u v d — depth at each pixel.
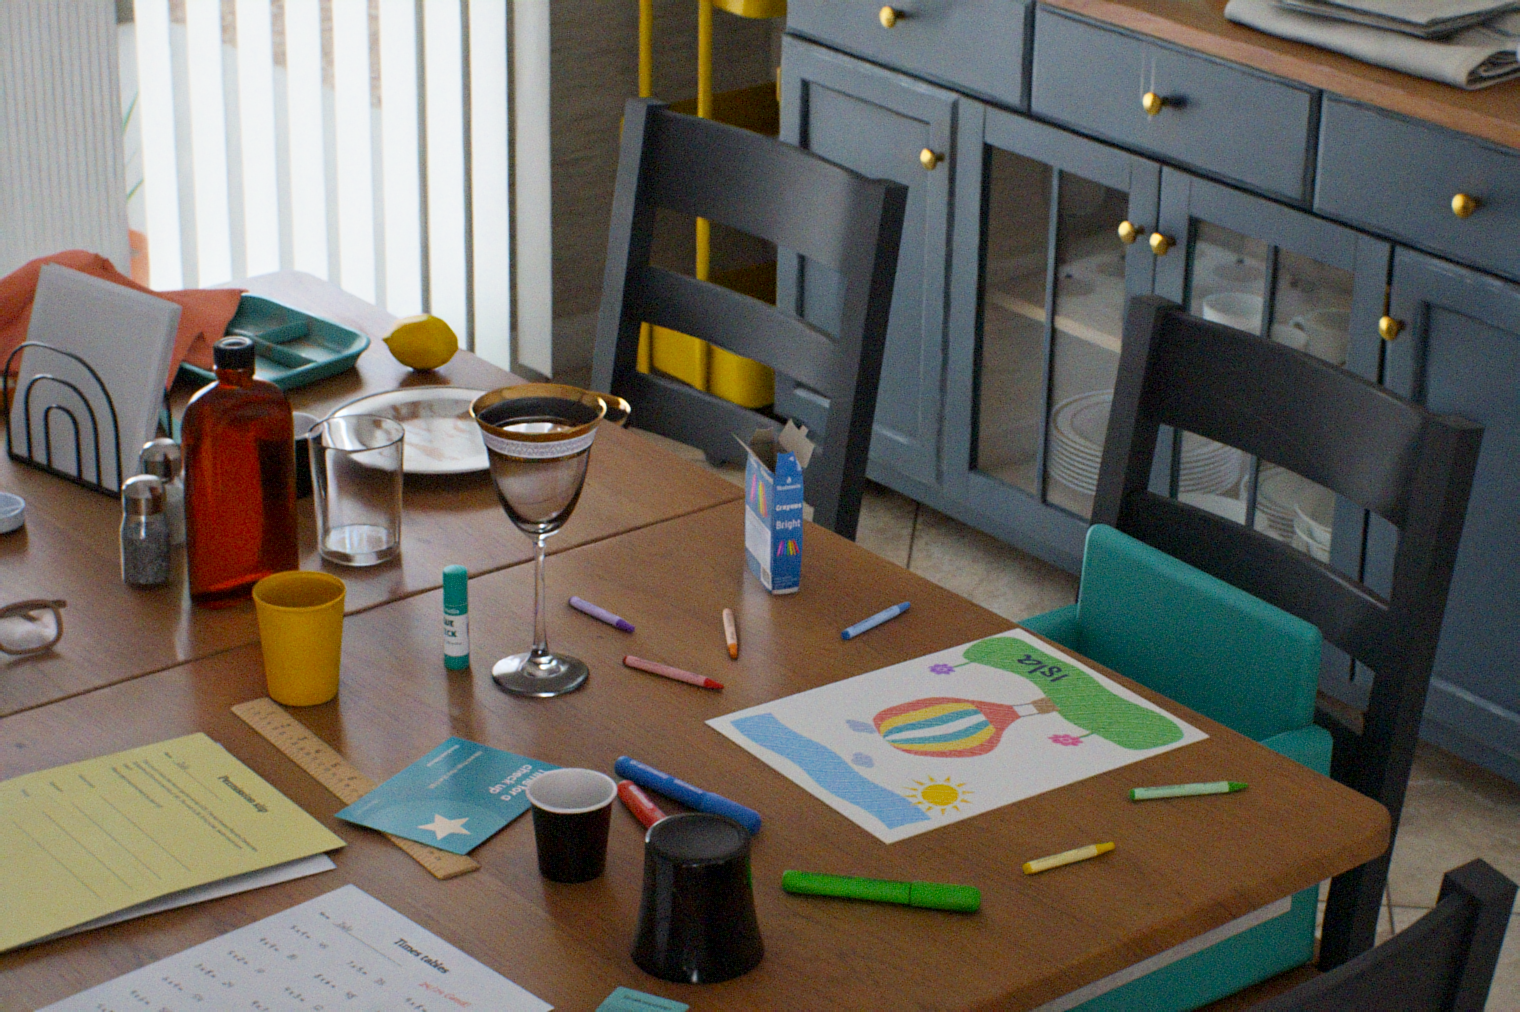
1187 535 2.963
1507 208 3.803
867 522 4.873
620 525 2.899
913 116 4.543
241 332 3.250
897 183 3.254
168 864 2.319
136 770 2.452
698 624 2.721
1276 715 2.789
